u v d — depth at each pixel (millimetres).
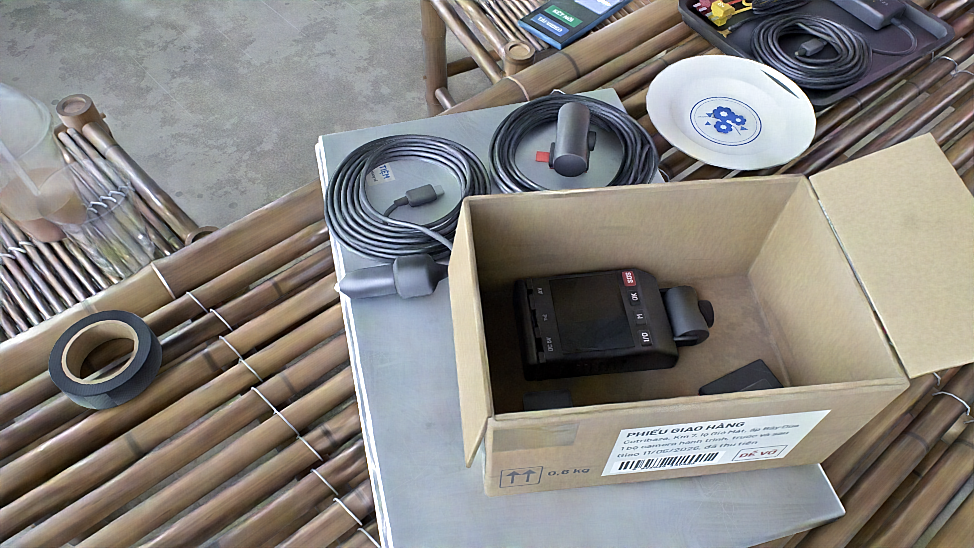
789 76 605
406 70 1305
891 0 656
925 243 340
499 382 415
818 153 566
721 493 382
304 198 528
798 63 609
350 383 441
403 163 521
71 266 656
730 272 460
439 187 501
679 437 333
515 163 524
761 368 413
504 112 556
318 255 497
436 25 1053
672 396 412
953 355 311
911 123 590
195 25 1370
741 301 452
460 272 373
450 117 551
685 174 1165
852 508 401
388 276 435
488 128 545
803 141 548
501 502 377
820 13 671
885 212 356
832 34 631
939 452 699
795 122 564
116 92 1253
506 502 377
